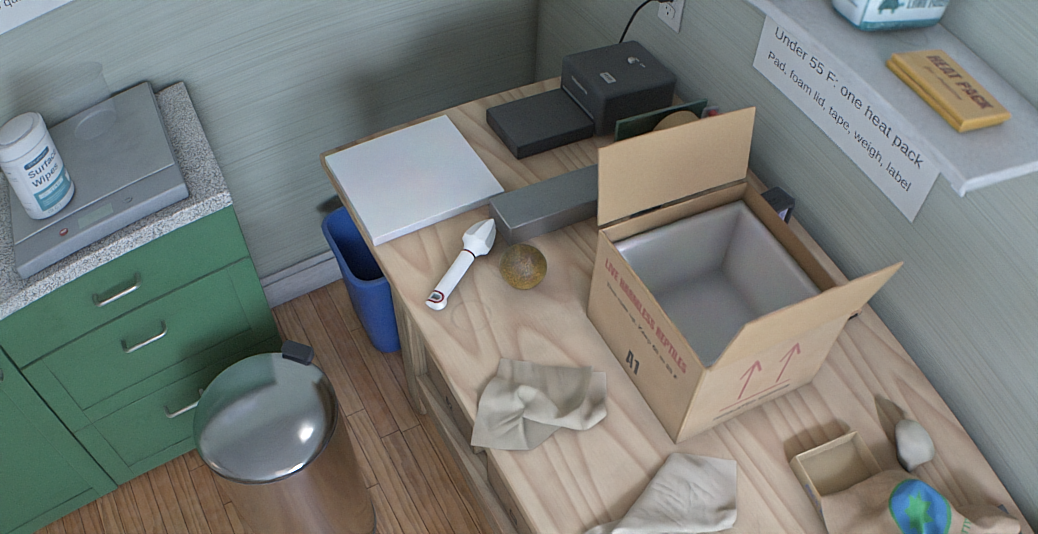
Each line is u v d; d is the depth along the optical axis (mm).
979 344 1123
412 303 1278
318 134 1896
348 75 1772
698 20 1328
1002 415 1141
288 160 1924
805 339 1070
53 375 1563
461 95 1998
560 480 1165
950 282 1120
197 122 1463
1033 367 1035
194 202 1372
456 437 1979
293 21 1552
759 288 1209
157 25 1378
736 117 1027
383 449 2189
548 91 1438
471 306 1277
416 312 1272
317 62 1692
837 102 1137
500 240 1330
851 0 796
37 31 1220
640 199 1080
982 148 755
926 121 765
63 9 1212
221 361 1829
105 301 1441
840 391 1231
